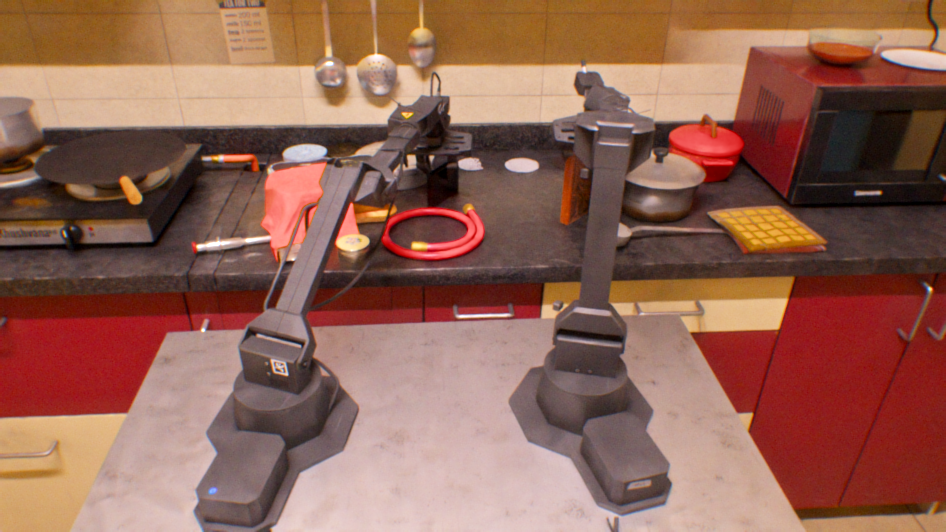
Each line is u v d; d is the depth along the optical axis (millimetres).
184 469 942
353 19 1614
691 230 1394
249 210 1477
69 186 1376
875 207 1529
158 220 1339
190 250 1328
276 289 1283
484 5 1618
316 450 963
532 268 1296
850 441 1653
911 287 1424
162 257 1304
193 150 1559
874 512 1864
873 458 1690
